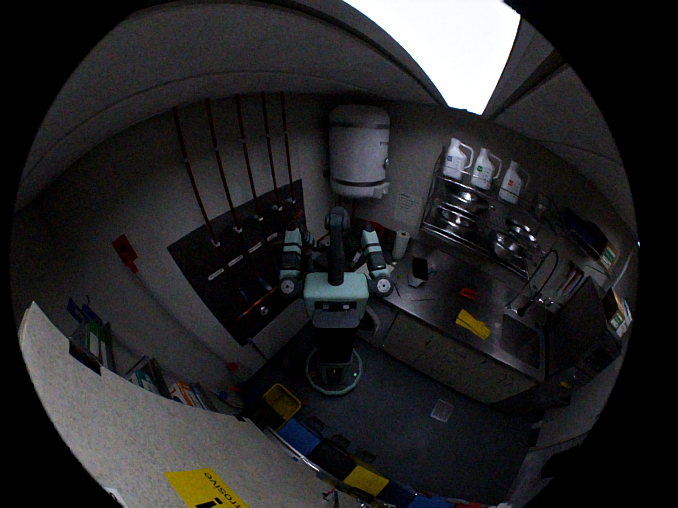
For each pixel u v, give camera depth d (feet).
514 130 1.662
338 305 2.526
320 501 0.573
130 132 0.989
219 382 3.942
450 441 3.174
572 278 1.711
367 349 6.054
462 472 2.124
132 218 1.482
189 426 0.570
